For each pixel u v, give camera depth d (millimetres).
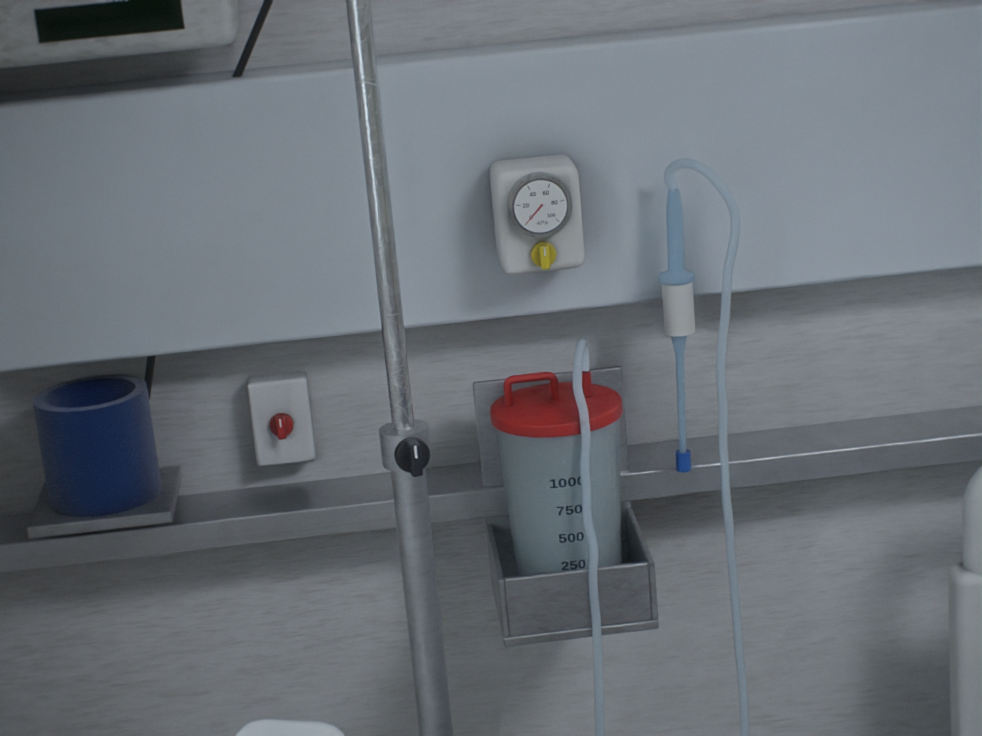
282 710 2124
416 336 2015
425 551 1587
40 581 2056
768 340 2050
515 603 1870
